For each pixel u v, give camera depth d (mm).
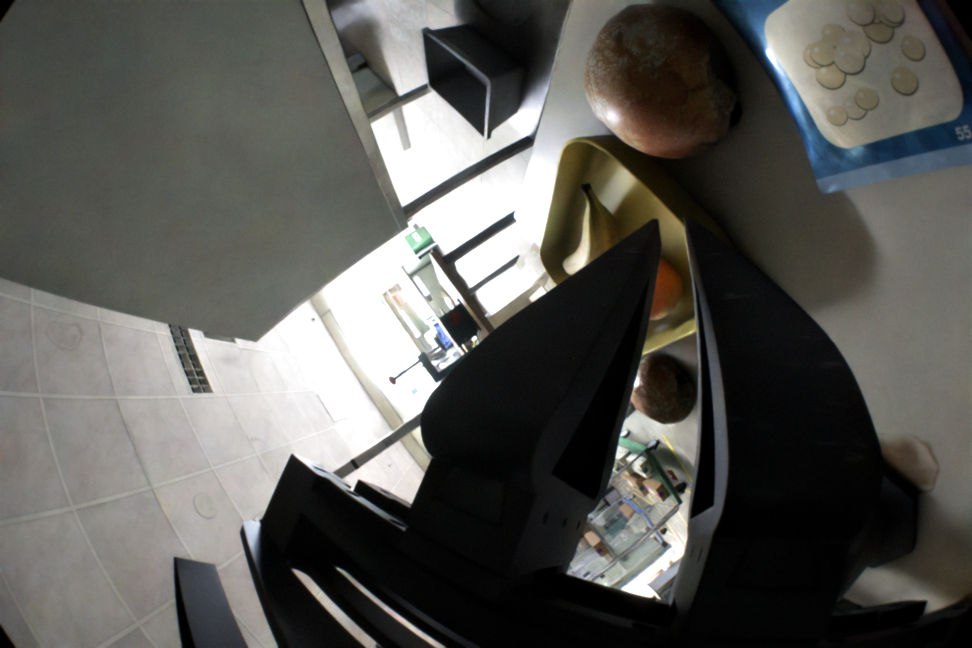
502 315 2294
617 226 302
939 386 60
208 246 545
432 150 2975
